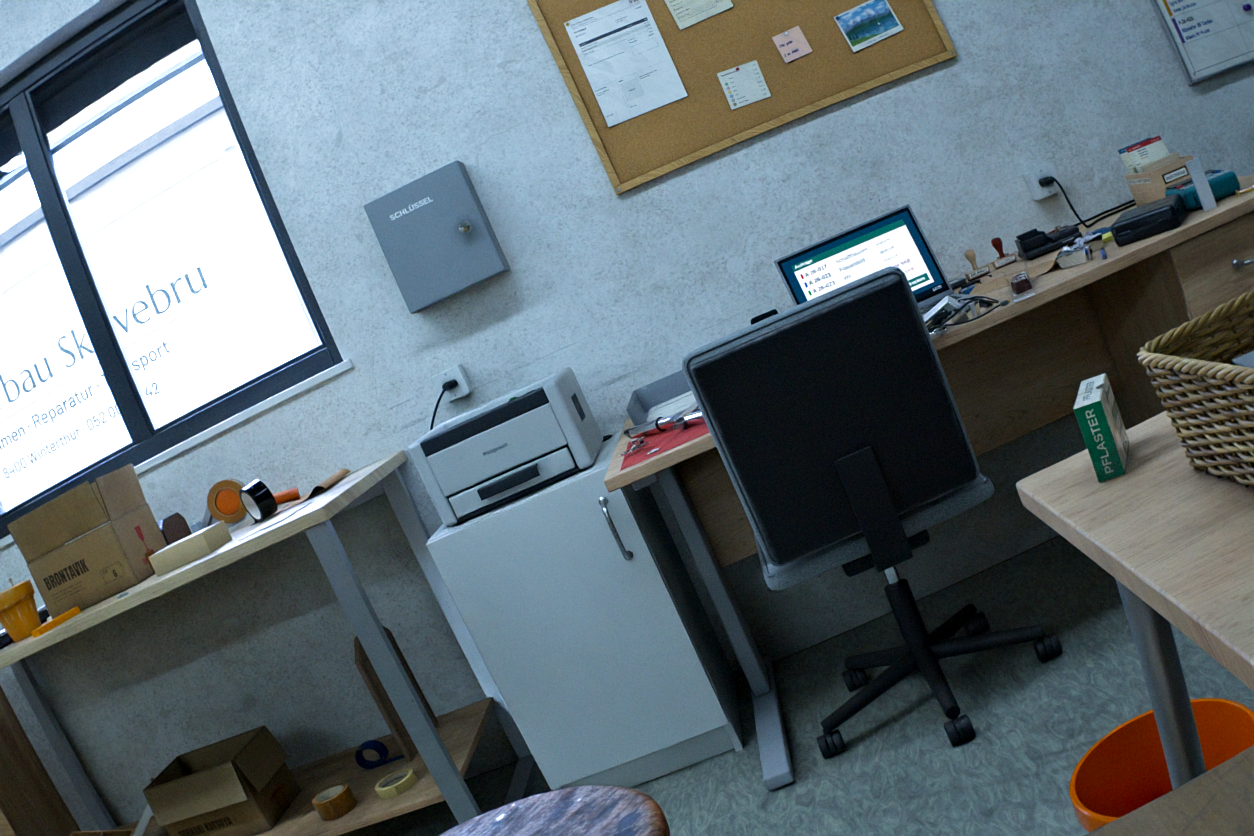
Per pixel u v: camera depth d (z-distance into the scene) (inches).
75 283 120.16
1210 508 30.15
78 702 123.29
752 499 81.22
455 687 120.45
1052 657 89.15
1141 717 54.37
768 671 112.11
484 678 117.40
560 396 97.85
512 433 98.44
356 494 97.94
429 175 108.94
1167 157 98.18
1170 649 38.70
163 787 102.57
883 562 81.66
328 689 121.19
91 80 120.38
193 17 114.90
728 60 109.11
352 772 110.84
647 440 94.22
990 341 106.35
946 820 73.79
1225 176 83.63
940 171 110.31
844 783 86.00
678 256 112.74
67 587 99.75
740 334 79.75
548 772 100.89
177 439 122.15
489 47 110.27
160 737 123.32
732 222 112.01
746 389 79.41
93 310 120.55
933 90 109.08
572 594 98.23
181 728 122.96
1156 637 38.58
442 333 114.82
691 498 109.80
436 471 99.21
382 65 110.91
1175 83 107.46
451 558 98.21
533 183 112.21
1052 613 97.94
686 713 99.47
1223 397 28.56
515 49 110.21
